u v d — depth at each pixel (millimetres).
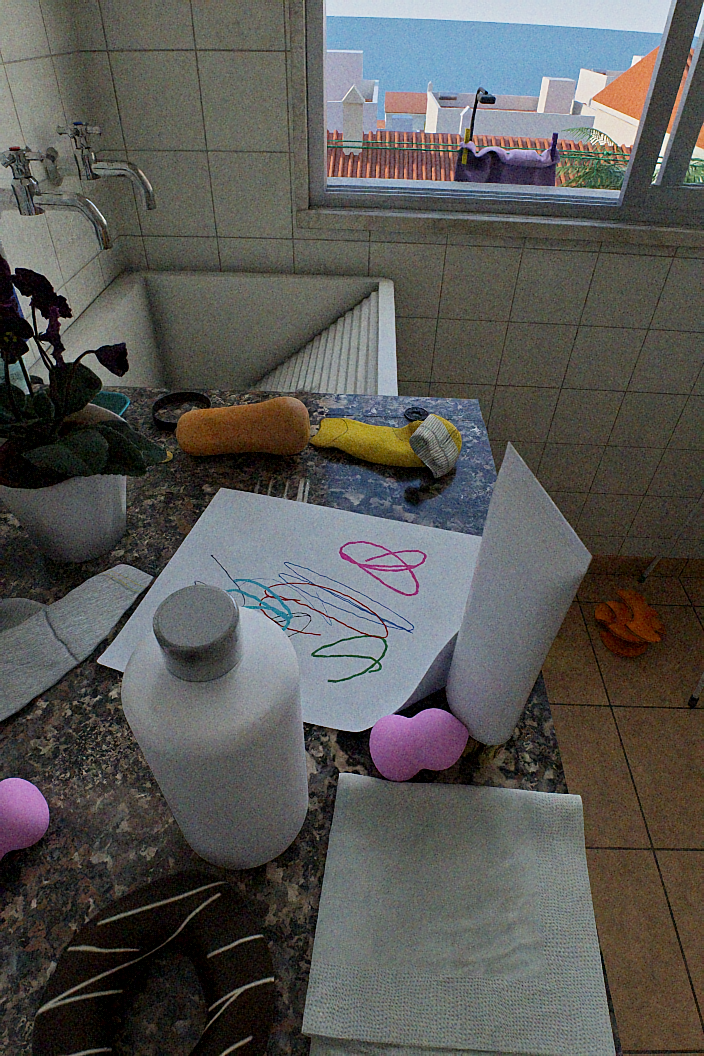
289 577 474
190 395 668
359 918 294
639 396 1329
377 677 406
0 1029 258
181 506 536
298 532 512
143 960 267
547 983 274
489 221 1075
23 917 293
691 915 1066
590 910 298
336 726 377
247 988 249
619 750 1314
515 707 306
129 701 226
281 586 466
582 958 282
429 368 1306
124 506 490
